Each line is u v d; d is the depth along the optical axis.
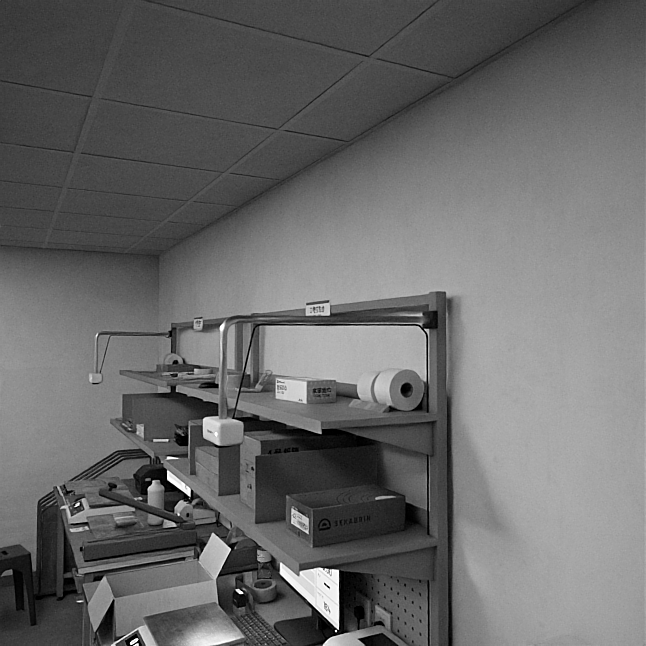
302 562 1.488
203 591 2.250
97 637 2.160
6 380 4.638
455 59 1.587
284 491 1.851
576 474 1.341
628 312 1.234
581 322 1.335
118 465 4.992
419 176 1.874
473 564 1.633
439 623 1.666
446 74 1.675
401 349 1.947
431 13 1.361
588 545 1.311
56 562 4.436
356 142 2.222
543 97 1.440
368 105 1.896
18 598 4.193
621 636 1.239
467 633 1.651
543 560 1.421
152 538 3.011
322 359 2.439
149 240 4.406
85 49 1.536
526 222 1.481
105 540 2.942
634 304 1.222
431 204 1.818
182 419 3.417
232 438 1.559
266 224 2.998
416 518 1.810
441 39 1.483
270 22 1.405
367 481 1.986
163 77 1.697
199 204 3.255
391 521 1.715
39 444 4.730
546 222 1.426
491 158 1.593
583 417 1.327
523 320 1.485
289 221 2.750
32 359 4.723
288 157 2.429
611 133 1.275
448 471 1.731
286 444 1.953
